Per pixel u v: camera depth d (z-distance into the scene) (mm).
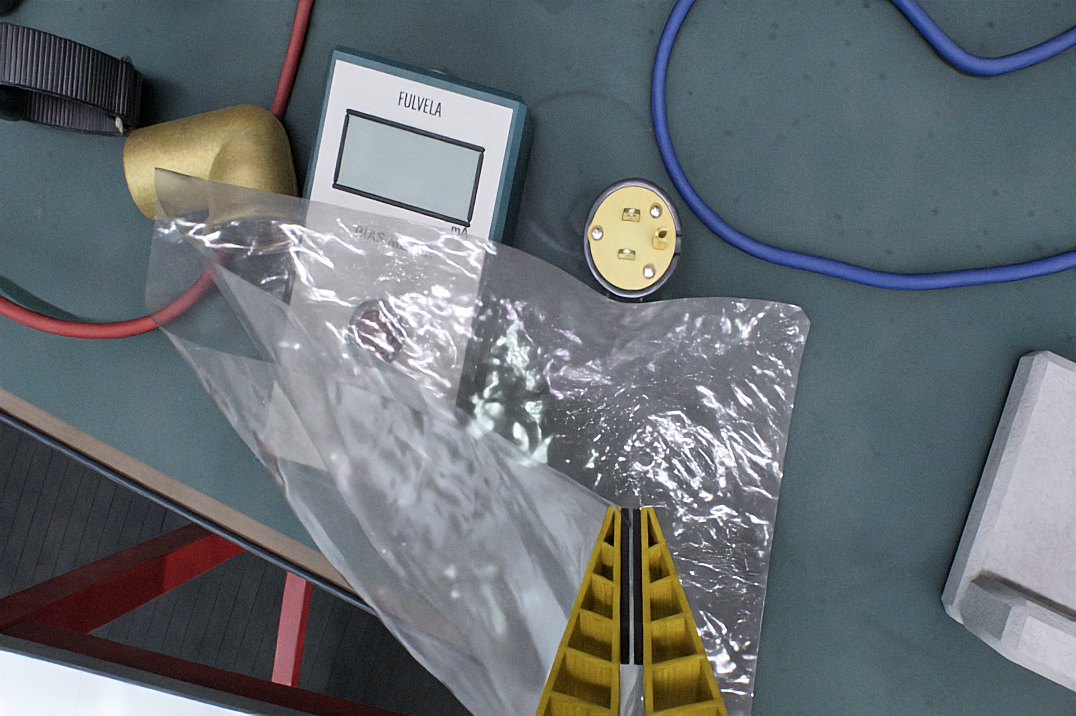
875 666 346
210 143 338
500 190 321
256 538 373
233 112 342
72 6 380
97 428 378
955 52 335
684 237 354
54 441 382
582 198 358
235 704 458
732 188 352
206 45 374
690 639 163
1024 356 335
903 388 346
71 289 379
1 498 1294
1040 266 335
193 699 456
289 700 478
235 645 1259
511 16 361
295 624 1040
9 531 1293
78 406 379
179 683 468
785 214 350
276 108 364
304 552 371
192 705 456
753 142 351
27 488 1291
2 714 466
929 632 344
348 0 368
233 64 372
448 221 322
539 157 360
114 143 377
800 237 350
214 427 373
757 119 351
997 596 299
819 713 348
